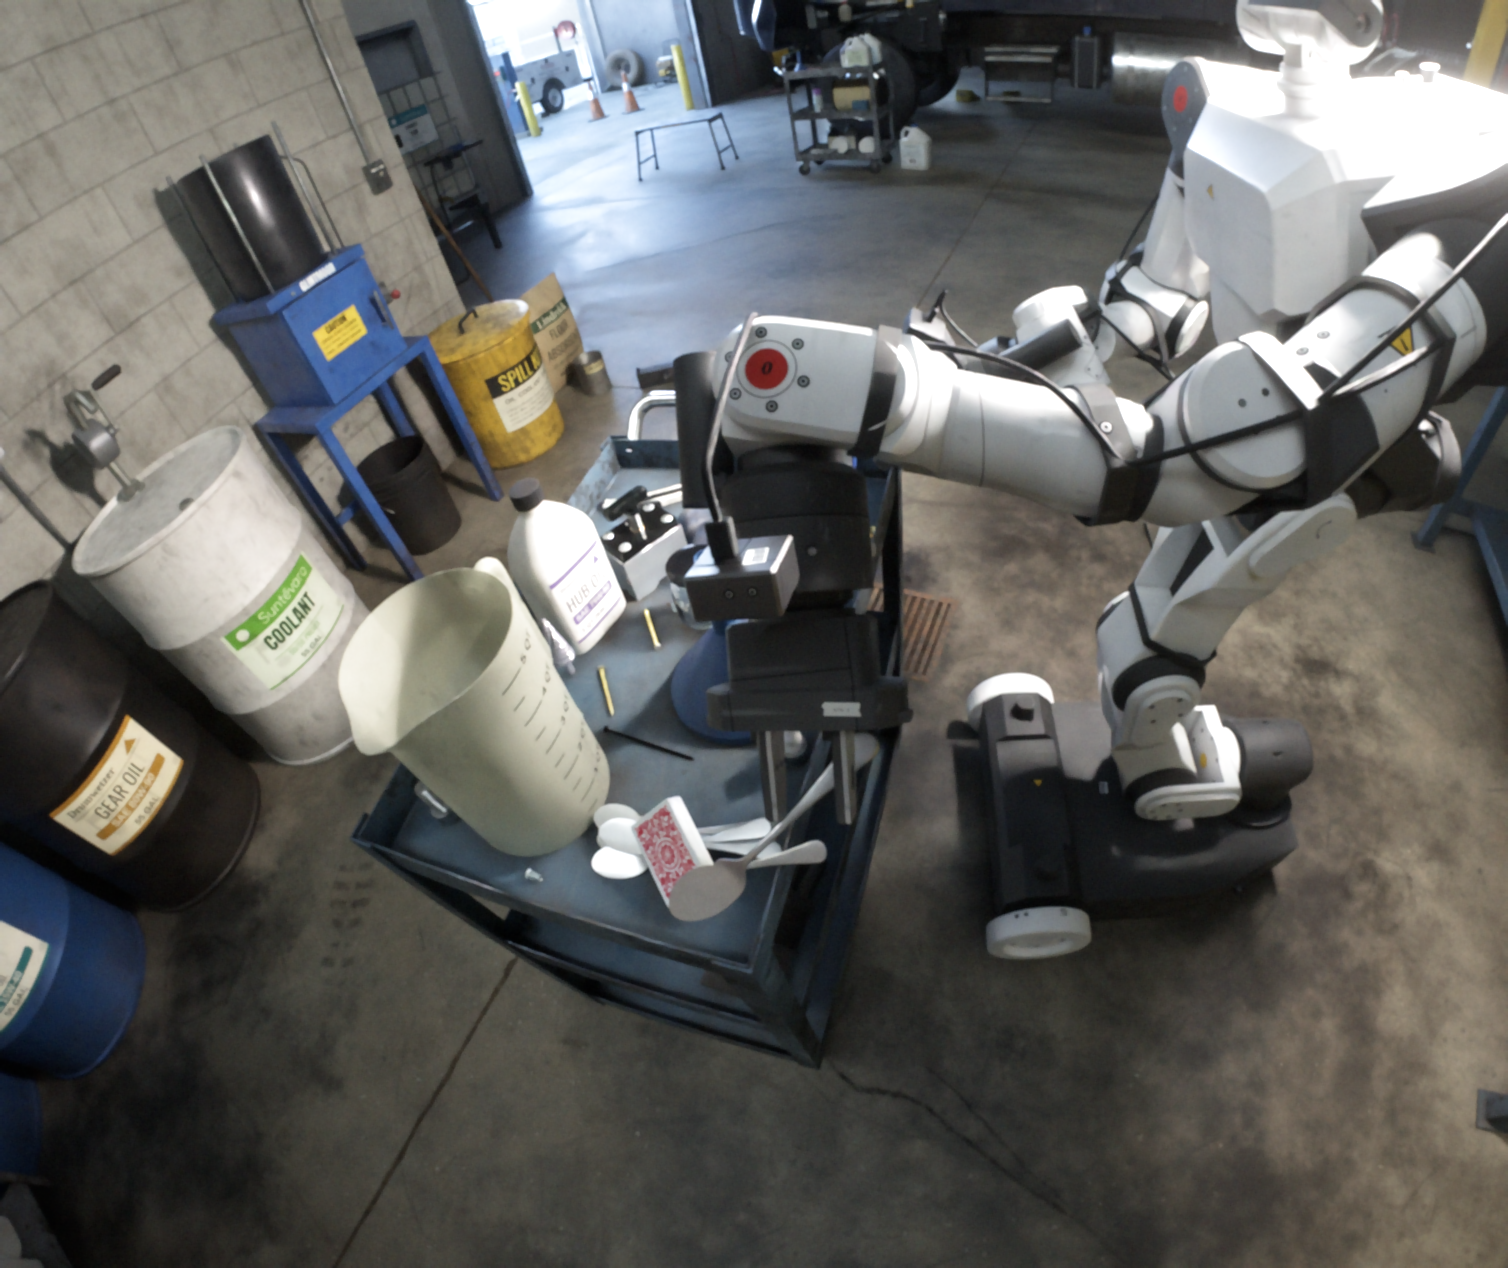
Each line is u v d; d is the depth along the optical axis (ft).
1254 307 1.599
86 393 4.920
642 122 29.231
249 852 5.820
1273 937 3.852
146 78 4.234
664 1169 3.758
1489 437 4.404
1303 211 1.249
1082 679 5.457
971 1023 4.020
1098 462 1.110
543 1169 3.835
